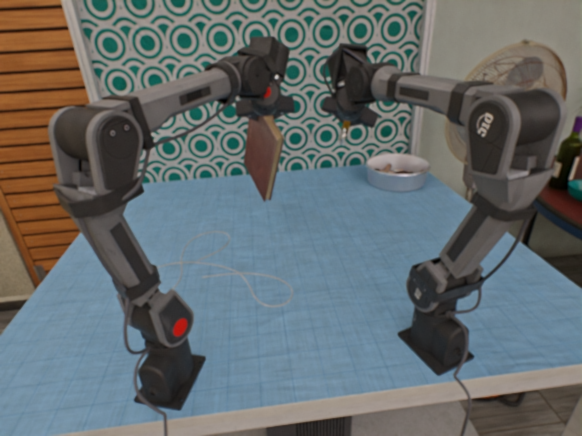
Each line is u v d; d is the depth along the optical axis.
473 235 0.472
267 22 1.195
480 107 0.402
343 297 0.763
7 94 1.642
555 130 0.404
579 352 0.612
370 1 1.201
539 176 0.409
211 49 1.213
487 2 1.658
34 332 0.716
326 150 1.415
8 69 1.598
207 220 1.099
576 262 2.317
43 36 1.556
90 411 0.560
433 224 1.012
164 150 1.346
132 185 0.416
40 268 2.053
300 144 1.393
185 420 0.546
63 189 0.406
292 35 1.221
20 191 1.846
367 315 0.713
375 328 0.682
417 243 0.931
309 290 0.788
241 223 1.072
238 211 1.143
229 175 1.417
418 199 1.156
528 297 0.736
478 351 0.624
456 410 1.245
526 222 0.448
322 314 0.721
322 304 0.747
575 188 1.432
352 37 1.244
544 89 0.406
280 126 1.353
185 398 0.566
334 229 1.015
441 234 0.964
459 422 1.208
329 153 1.422
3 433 0.535
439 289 0.531
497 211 0.429
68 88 1.671
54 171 1.819
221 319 0.723
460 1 1.644
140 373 0.539
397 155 1.347
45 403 0.576
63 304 0.786
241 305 0.756
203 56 1.219
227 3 1.159
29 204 1.882
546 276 0.791
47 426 0.541
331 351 0.639
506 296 0.741
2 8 1.511
